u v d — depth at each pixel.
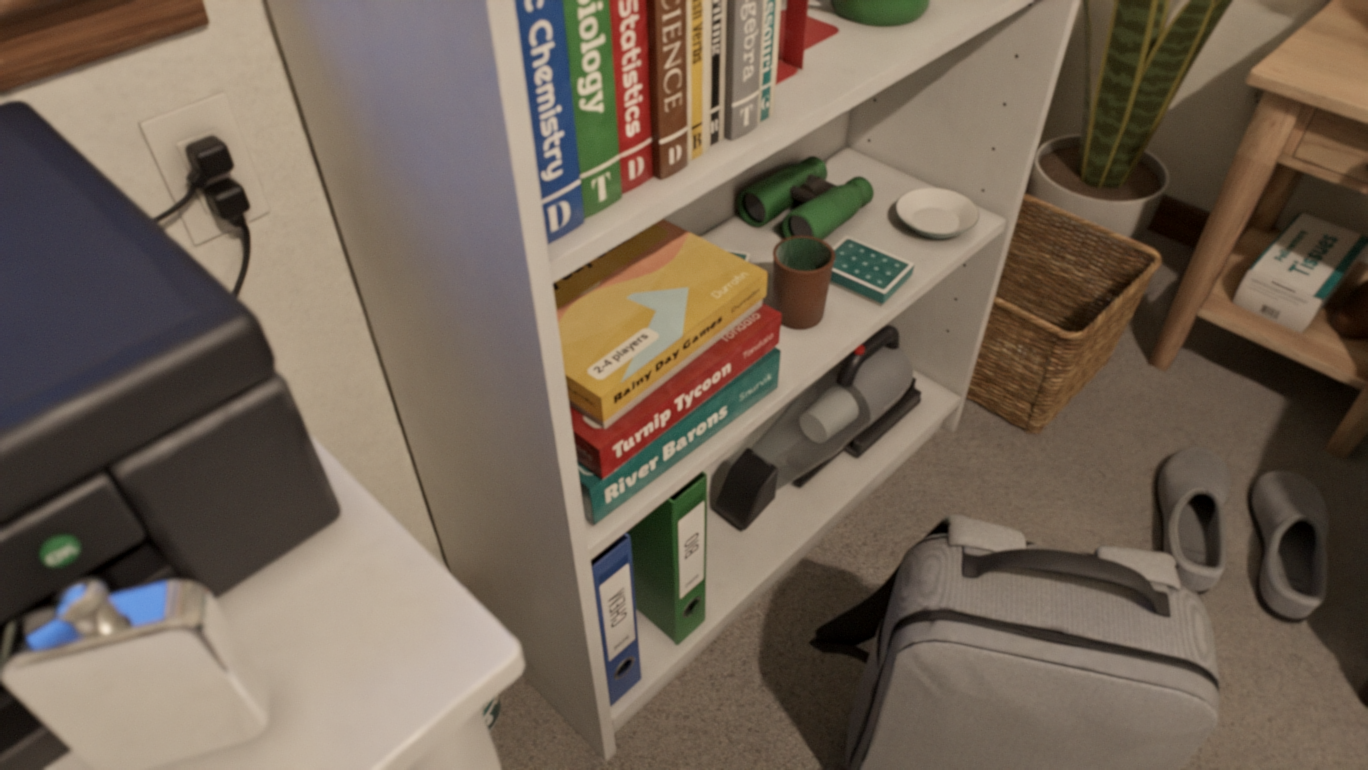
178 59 0.713
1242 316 1.562
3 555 0.400
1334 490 1.490
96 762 0.425
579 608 0.947
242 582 0.516
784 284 1.084
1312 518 1.355
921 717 0.946
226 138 0.764
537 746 1.208
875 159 1.396
